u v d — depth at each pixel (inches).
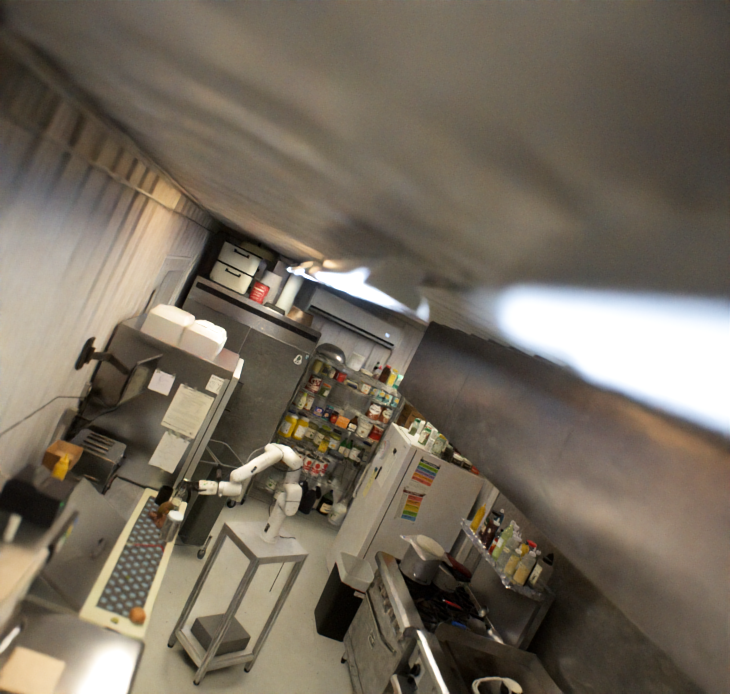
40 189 62.02
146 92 40.56
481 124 20.34
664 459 71.39
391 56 18.50
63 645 78.77
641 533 69.50
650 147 16.18
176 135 52.55
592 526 77.95
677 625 58.94
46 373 97.64
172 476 139.58
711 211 18.10
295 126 31.06
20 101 49.40
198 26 24.06
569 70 14.44
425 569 159.91
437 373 158.22
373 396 252.69
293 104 28.83
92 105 58.83
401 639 137.29
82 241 82.81
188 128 51.10
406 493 193.79
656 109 14.17
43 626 80.26
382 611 154.62
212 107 38.23
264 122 31.39
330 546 245.21
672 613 60.21
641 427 77.68
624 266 13.49
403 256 58.38
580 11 10.62
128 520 120.72
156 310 135.45
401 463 192.91
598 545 75.31
